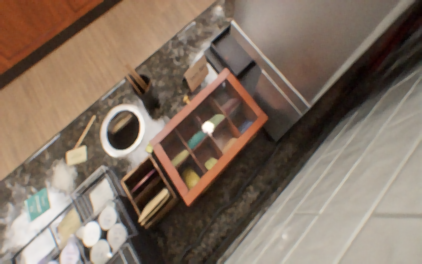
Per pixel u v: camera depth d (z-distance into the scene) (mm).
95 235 446
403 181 161
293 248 232
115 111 650
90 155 613
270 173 588
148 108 638
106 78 1754
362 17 241
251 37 435
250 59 680
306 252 202
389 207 153
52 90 1730
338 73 309
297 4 303
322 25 288
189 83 641
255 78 663
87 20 1888
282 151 606
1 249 542
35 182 592
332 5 262
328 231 197
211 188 578
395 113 270
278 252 255
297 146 609
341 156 322
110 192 545
